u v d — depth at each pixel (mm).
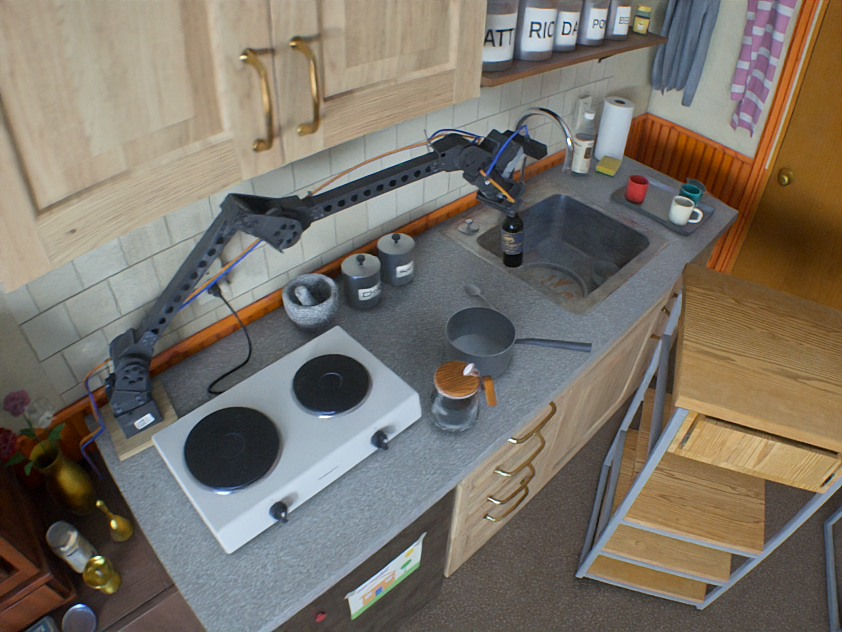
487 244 1653
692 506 1425
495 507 1519
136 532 985
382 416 1021
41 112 479
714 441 1115
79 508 956
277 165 757
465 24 864
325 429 993
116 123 554
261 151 721
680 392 1084
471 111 1479
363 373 1084
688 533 1362
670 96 2189
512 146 1132
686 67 1953
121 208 614
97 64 500
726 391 1086
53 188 537
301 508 949
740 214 2186
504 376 1203
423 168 1060
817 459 1029
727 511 1406
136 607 867
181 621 964
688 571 1493
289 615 824
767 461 1090
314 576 855
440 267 1480
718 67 1961
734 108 1997
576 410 1611
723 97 2010
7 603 730
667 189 1861
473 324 1272
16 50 427
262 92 634
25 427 949
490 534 1665
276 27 637
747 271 2292
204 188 690
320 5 670
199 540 884
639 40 1576
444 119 1420
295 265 1315
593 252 1813
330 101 766
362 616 1224
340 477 1003
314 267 1365
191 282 930
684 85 2040
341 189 1011
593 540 1836
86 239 597
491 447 1072
